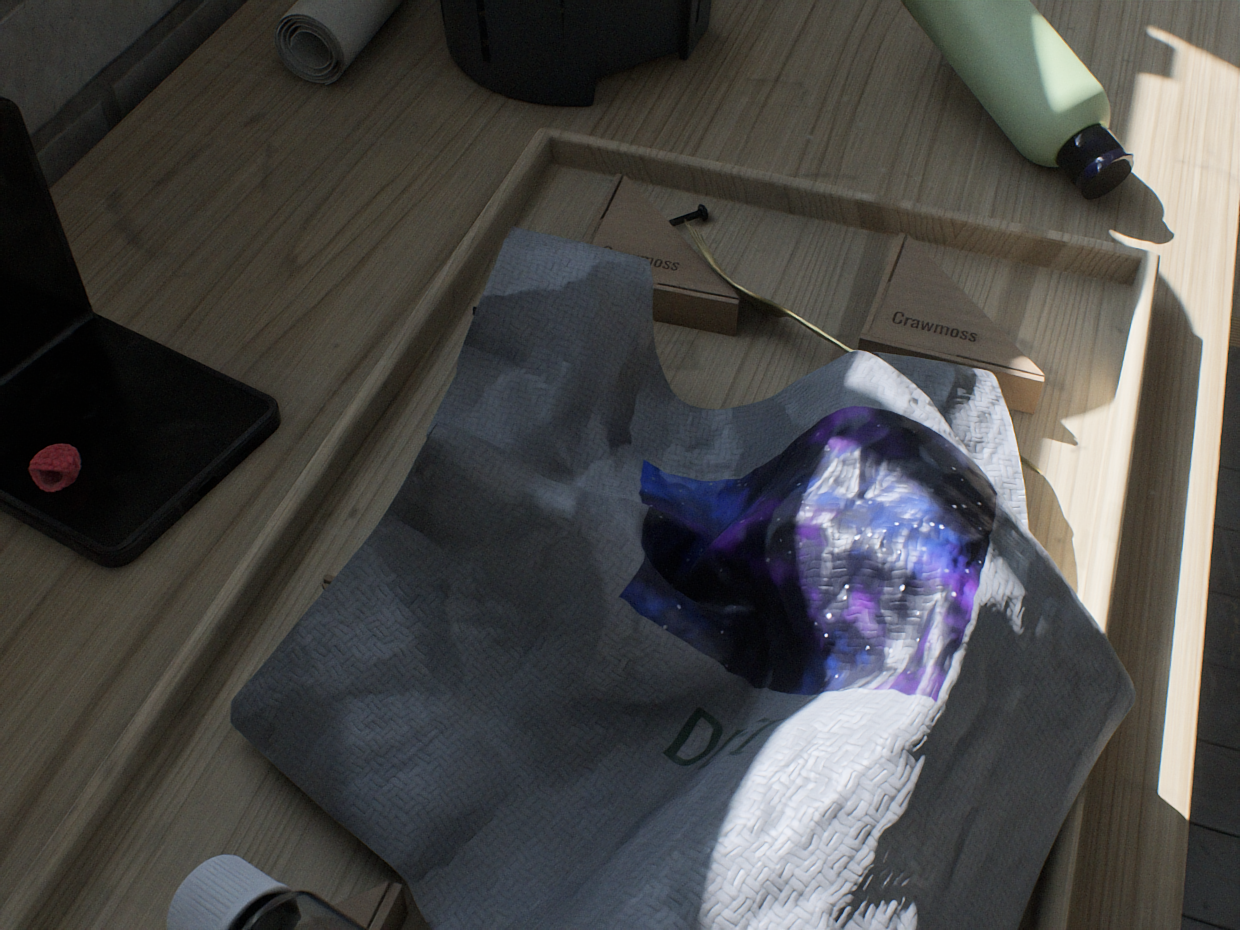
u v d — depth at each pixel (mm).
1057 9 866
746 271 673
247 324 663
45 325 633
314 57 806
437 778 459
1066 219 722
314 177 743
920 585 431
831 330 644
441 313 639
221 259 696
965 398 560
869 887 385
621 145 713
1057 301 659
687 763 469
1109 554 531
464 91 800
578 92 780
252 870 414
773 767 407
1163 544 574
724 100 795
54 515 569
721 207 707
